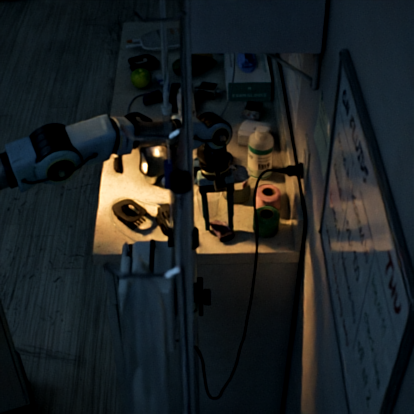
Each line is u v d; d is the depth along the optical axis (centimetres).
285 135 196.1
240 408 223.9
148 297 69.2
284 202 192.3
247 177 188.9
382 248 98.2
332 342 141.6
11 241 313.3
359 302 112.9
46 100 388.0
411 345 86.3
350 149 118.5
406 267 86.8
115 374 264.8
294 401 199.5
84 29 441.7
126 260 148.2
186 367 92.0
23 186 153.5
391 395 93.0
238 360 192.4
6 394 224.5
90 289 294.0
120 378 213.6
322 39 142.5
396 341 90.8
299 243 177.9
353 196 116.8
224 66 237.0
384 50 98.0
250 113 216.7
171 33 246.5
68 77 403.5
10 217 323.9
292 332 204.2
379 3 99.5
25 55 421.5
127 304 69.6
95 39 432.7
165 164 142.1
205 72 236.4
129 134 82.0
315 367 162.8
